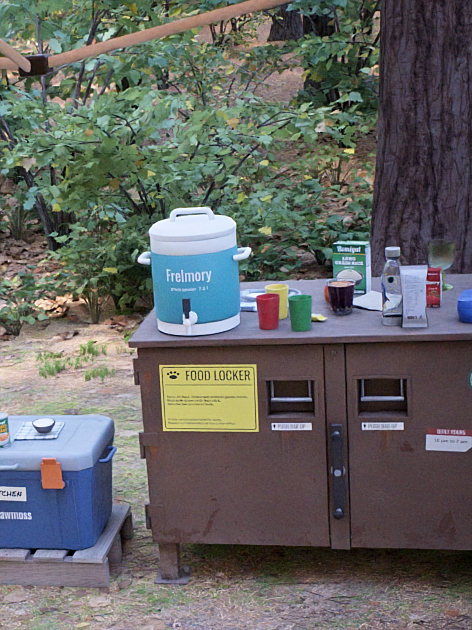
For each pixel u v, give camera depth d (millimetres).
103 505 4425
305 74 11637
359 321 3905
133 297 7502
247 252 3908
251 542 4102
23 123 9060
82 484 4212
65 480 4208
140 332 4054
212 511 4106
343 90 11346
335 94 12311
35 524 4311
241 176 11195
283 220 8595
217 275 3881
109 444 4432
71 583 4305
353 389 3842
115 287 7826
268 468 4004
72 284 7463
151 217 7695
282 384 3961
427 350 3744
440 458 3837
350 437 3896
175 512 4145
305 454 3954
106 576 4261
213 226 3850
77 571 4283
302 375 3876
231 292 3927
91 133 6869
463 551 4246
